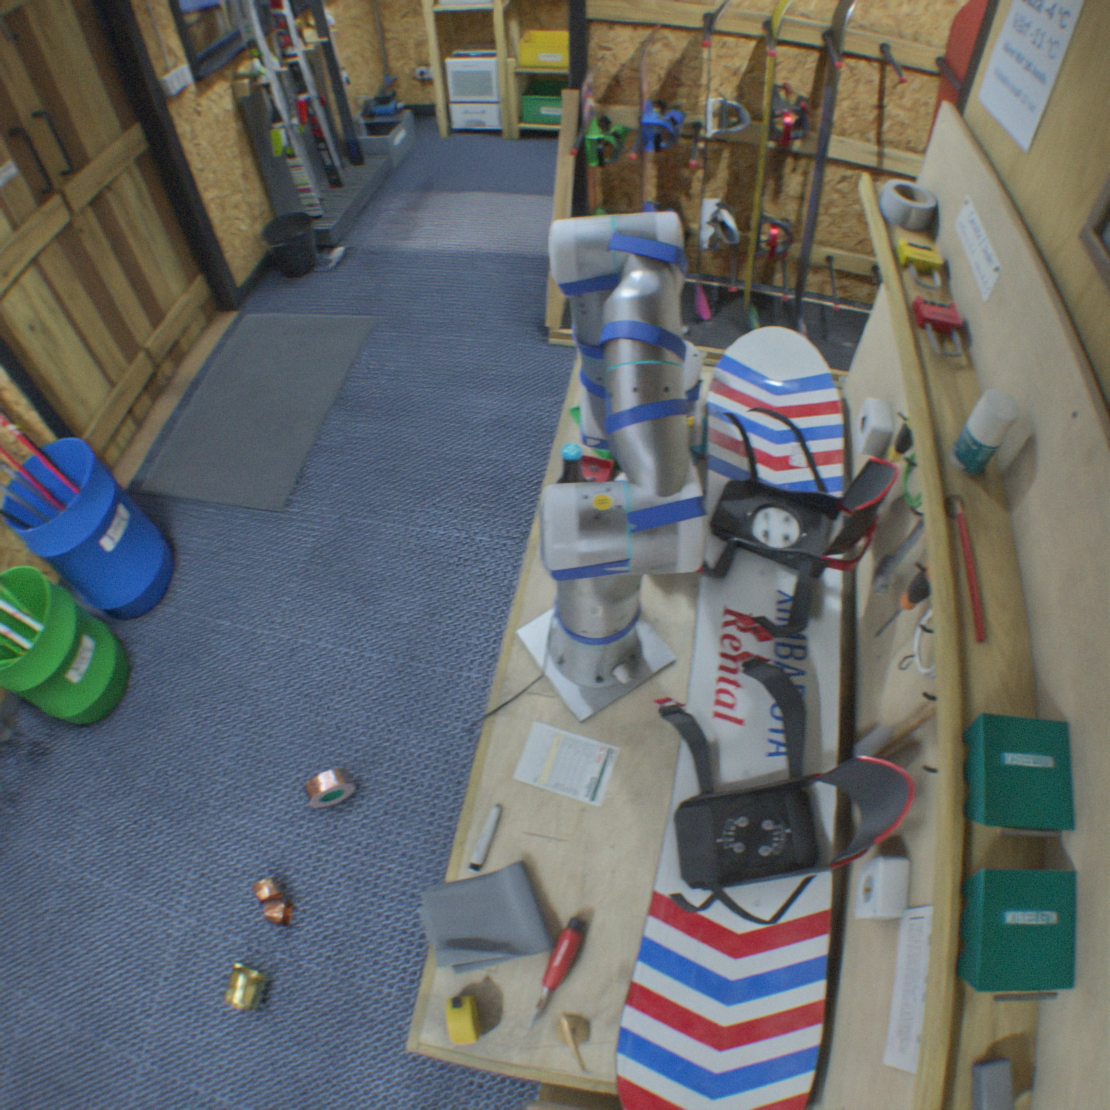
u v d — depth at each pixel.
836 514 1.239
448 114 4.220
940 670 0.600
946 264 0.920
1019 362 0.685
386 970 1.676
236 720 2.061
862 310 2.980
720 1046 0.813
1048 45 0.594
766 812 0.982
